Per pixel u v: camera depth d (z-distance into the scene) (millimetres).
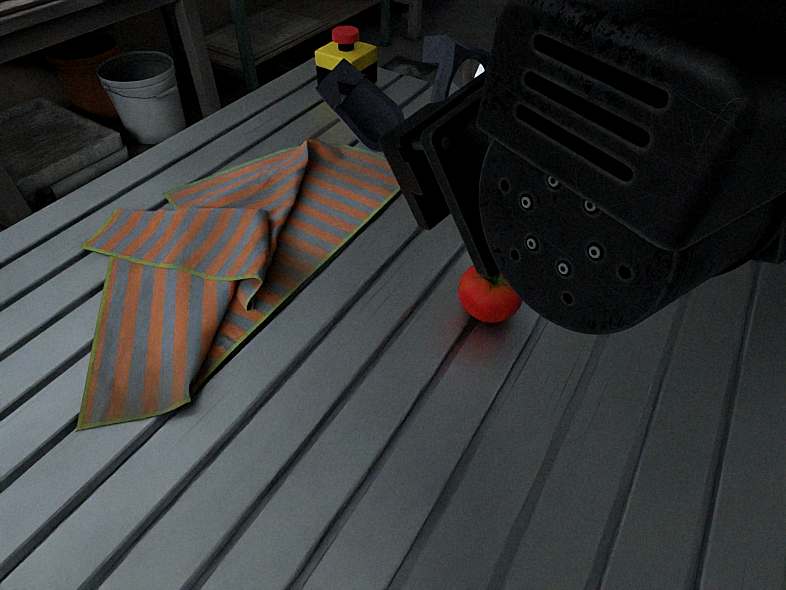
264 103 747
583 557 337
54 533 341
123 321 463
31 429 391
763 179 94
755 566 335
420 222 229
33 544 343
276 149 664
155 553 333
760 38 83
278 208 569
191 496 359
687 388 427
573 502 361
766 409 415
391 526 348
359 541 341
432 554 336
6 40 1391
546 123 113
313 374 430
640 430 413
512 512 355
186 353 429
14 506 352
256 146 668
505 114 111
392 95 771
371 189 606
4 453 378
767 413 412
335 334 459
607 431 399
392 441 403
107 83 1812
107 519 347
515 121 110
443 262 525
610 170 96
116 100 1861
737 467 381
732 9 94
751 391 426
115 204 580
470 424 401
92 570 326
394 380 427
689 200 85
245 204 578
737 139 76
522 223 131
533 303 138
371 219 581
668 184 87
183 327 448
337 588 322
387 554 336
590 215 112
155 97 1866
